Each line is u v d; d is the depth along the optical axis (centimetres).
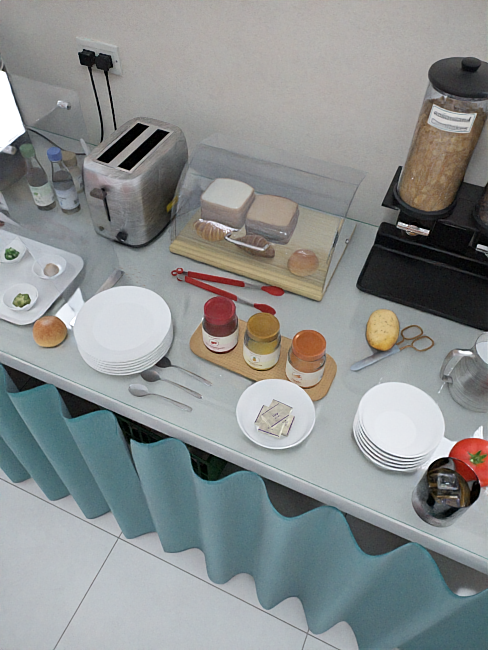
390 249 125.3
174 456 104.3
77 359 107.3
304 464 93.6
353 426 91.8
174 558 155.1
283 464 93.6
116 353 100.9
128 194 114.5
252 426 95.7
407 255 124.4
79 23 128.5
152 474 106.9
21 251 123.9
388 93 109.4
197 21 115.5
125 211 117.8
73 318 114.0
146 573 152.5
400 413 92.4
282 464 93.6
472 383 95.3
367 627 128.4
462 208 105.0
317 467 93.3
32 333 111.4
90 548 156.7
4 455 152.1
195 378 104.6
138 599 148.3
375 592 114.3
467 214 103.9
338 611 117.5
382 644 119.7
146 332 104.6
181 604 147.6
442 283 119.0
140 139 121.9
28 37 138.0
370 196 129.0
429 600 89.3
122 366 100.1
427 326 113.2
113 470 121.2
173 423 98.5
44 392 106.0
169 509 124.2
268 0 106.1
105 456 115.1
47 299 116.1
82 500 147.6
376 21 100.6
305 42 109.0
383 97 110.4
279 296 118.3
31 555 155.4
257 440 93.2
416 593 94.6
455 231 115.7
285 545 99.4
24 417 110.2
